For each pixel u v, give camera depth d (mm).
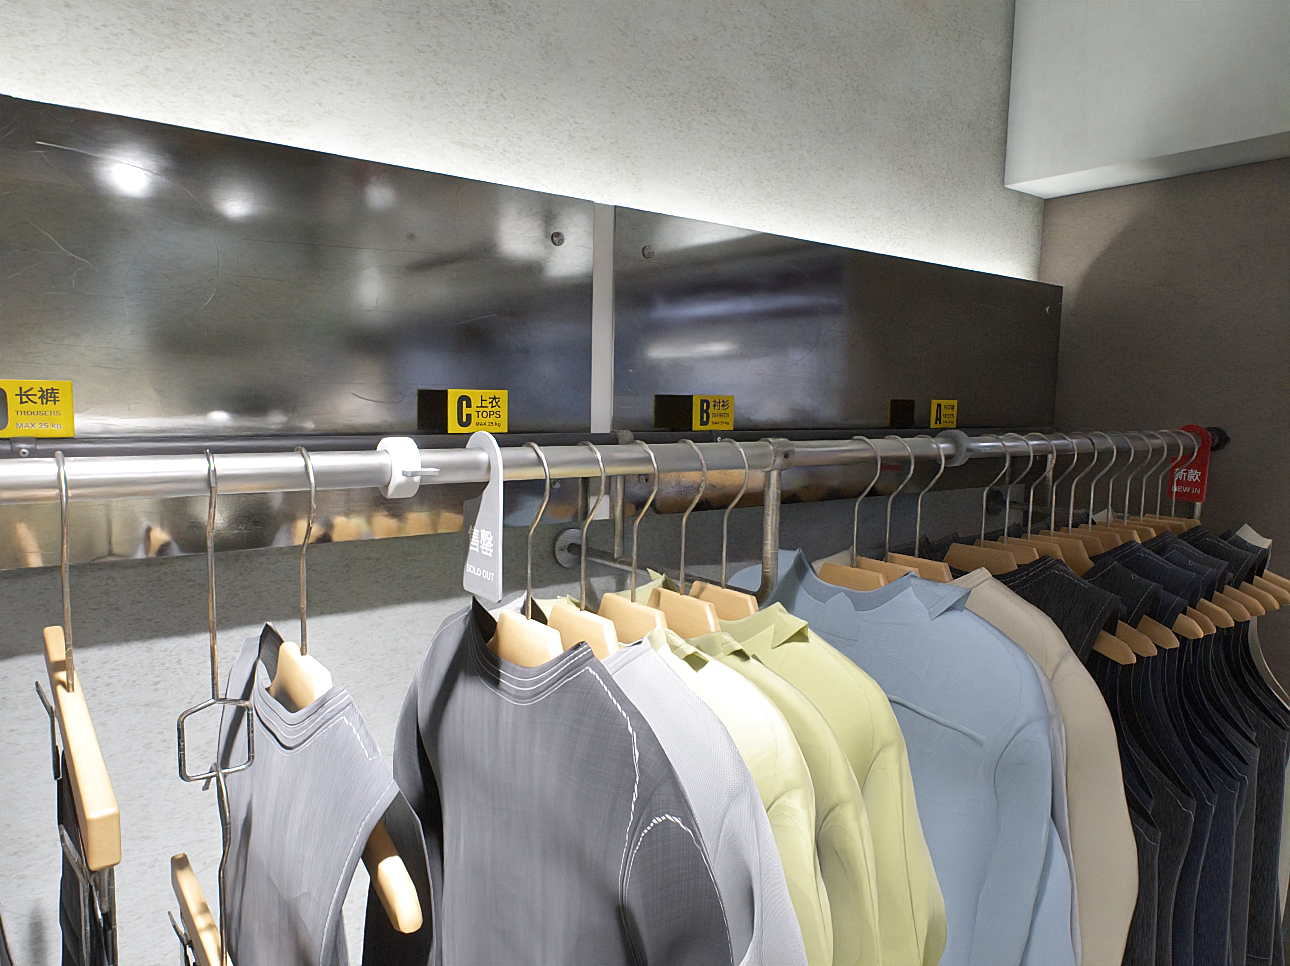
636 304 1063
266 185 798
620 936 559
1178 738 1051
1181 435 1346
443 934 779
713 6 1178
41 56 745
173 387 768
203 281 774
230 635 883
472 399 897
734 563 1304
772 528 821
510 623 686
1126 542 1113
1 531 704
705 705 586
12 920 793
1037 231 1719
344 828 464
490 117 998
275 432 824
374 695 982
